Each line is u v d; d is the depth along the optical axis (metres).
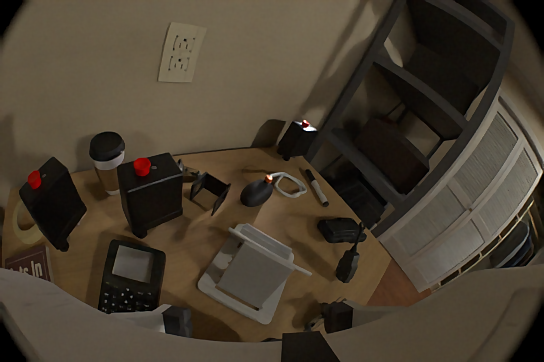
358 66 0.573
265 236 0.338
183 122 0.381
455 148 0.364
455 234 1.133
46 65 0.097
